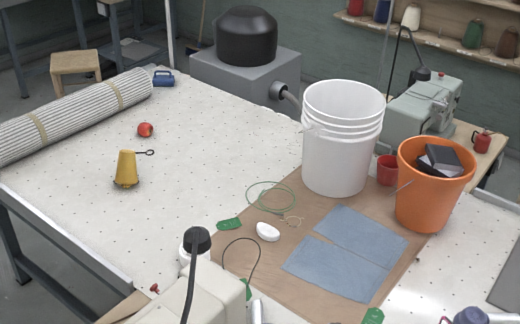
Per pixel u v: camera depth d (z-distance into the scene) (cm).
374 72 406.3
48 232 180.5
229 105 253.3
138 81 243.7
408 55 381.6
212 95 261.0
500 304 157.7
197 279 127.0
